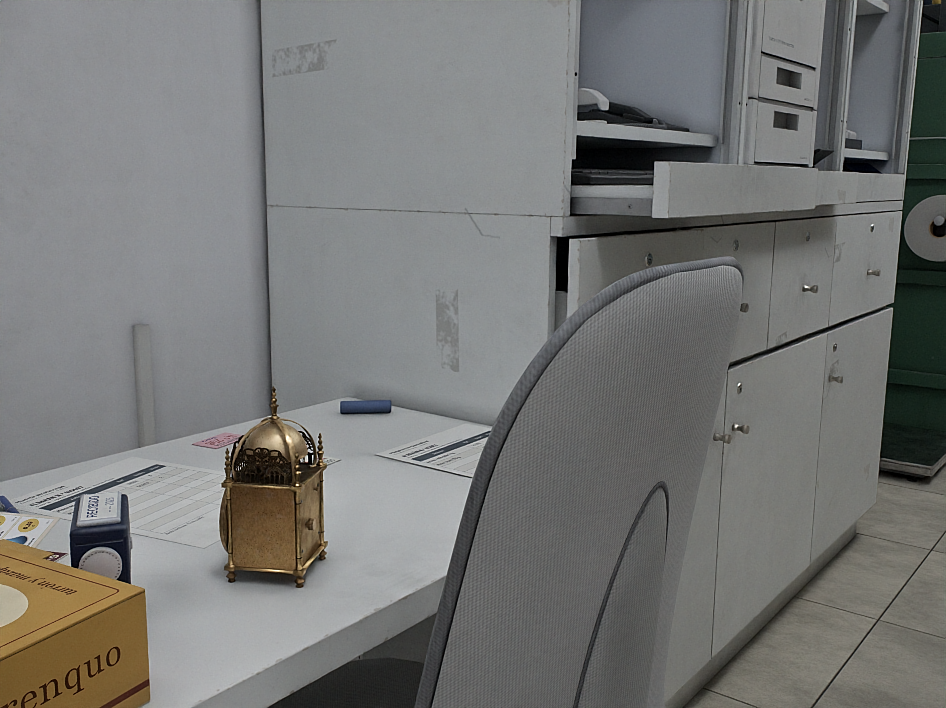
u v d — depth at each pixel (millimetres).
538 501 607
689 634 1874
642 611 736
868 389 2746
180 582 874
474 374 1459
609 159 1962
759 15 1797
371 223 1549
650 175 1470
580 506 636
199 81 1584
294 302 1690
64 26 1391
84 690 623
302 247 1658
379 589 862
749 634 2313
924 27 4382
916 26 2699
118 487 1138
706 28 1800
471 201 1418
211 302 1654
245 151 1675
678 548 813
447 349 1486
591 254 1343
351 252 1586
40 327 1414
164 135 1543
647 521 706
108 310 1499
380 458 1266
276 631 781
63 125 1406
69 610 627
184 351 1622
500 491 587
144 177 1522
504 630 629
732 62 1775
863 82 2817
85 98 1429
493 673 635
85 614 621
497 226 1395
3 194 1348
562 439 601
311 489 890
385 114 1499
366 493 1124
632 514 690
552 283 1361
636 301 608
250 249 1709
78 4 1404
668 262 1543
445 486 1153
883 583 2663
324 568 908
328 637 776
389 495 1118
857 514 2811
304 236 1651
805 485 2371
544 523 618
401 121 1481
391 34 1470
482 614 613
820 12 2060
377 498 1107
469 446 1323
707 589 1923
